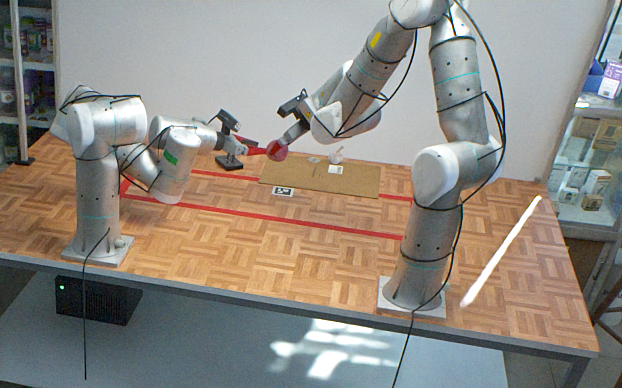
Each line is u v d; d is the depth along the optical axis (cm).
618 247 302.5
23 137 274.6
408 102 272.6
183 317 297.5
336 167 282.2
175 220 246.1
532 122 264.8
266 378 267.5
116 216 219.0
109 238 220.7
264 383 265.2
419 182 185.8
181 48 284.3
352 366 274.0
